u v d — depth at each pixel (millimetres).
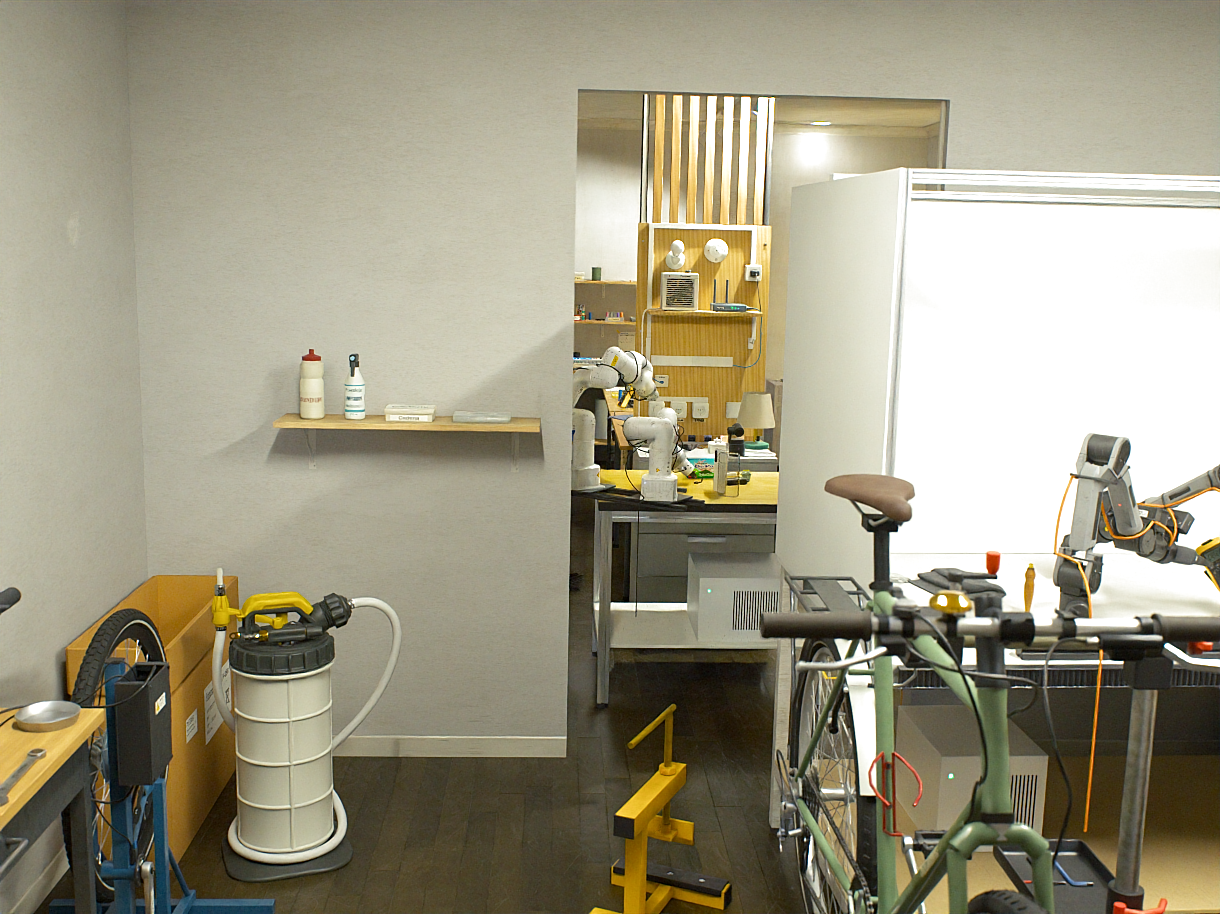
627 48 3914
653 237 5728
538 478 4131
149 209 3936
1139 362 3657
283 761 3426
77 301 3488
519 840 3688
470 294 4021
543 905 3331
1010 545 3720
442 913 3280
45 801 2228
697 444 5642
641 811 3081
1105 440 2773
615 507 4604
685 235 5744
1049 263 3586
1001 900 1525
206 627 3728
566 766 4215
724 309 5661
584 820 3825
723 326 5821
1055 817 3386
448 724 4260
